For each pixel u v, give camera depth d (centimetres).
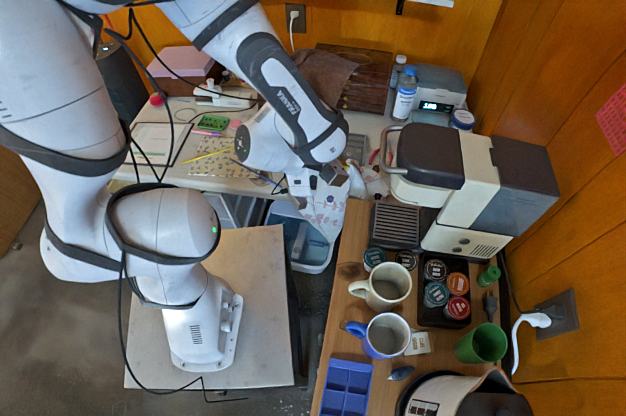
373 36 98.9
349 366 54.8
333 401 53.7
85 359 127.6
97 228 32.9
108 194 36.9
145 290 45.2
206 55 101.1
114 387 121.8
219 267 71.8
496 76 82.3
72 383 121.4
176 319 54.6
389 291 64.1
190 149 94.2
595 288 37.8
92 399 118.4
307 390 124.2
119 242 31.8
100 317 138.7
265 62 36.5
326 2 90.7
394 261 63.6
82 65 23.5
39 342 130.5
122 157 30.0
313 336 136.2
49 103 21.9
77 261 32.7
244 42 34.5
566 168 48.4
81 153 25.7
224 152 92.9
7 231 155.4
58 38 21.0
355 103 97.6
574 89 46.6
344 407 53.1
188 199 35.8
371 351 51.6
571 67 47.5
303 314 141.3
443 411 37.5
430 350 57.2
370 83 89.6
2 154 146.5
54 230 30.2
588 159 42.5
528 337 52.6
